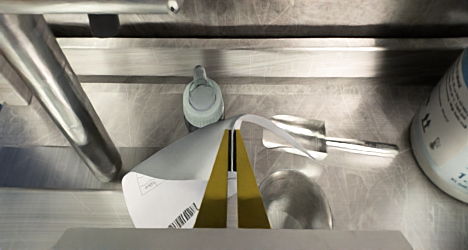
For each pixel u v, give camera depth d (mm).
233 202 281
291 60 410
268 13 389
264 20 397
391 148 380
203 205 122
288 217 359
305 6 381
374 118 417
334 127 412
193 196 282
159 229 82
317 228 309
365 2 374
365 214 360
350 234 80
